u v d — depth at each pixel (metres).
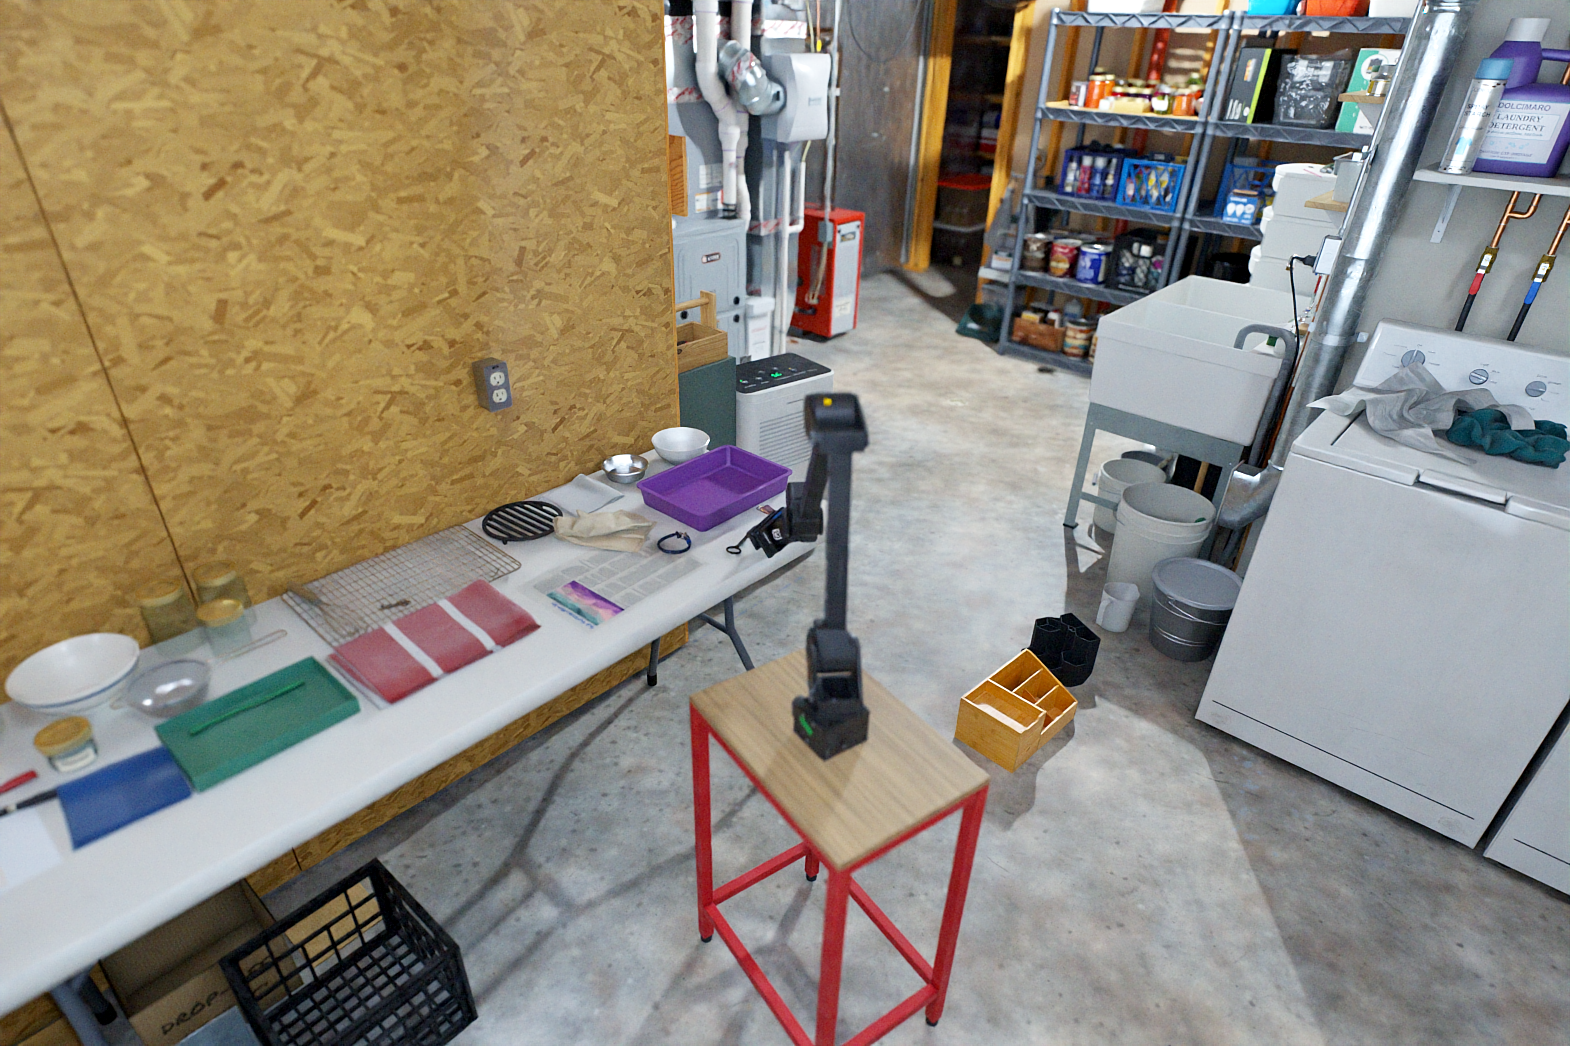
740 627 2.931
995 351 5.456
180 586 1.549
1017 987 1.859
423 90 1.621
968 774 1.431
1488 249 2.270
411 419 1.840
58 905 1.142
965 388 4.892
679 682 2.682
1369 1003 1.847
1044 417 4.559
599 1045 1.734
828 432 1.308
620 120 1.952
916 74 6.451
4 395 1.332
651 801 2.274
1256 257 3.593
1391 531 2.022
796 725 1.489
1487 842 2.167
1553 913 2.048
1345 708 2.243
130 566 1.545
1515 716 1.991
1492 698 2.009
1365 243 2.369
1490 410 2.106
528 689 1.527
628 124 1.971
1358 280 2.414
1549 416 2.183
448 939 1.667
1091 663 2.742
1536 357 2.187
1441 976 1.904
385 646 1.587
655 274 2.185
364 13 1.504
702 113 4.108
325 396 1.690
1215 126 4.173
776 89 4.071
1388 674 2.142
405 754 1.387
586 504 2.093
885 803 1.373
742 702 1.568
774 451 3.009
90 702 1.405
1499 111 2.049
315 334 1.635
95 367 1.403
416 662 1.549
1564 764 1.956
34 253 1.298
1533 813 2.035
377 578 1.781
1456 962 1.934
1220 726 2.500
